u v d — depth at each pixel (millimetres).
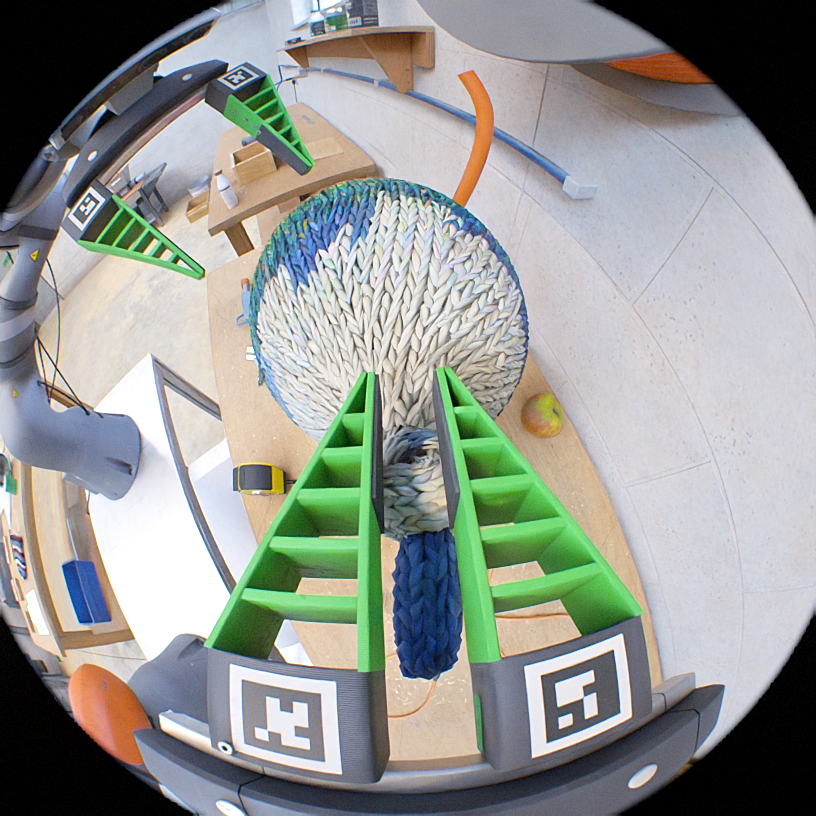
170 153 1773
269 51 1183
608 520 476
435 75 354
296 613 51
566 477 506
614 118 171
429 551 77
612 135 193
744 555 200
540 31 60
